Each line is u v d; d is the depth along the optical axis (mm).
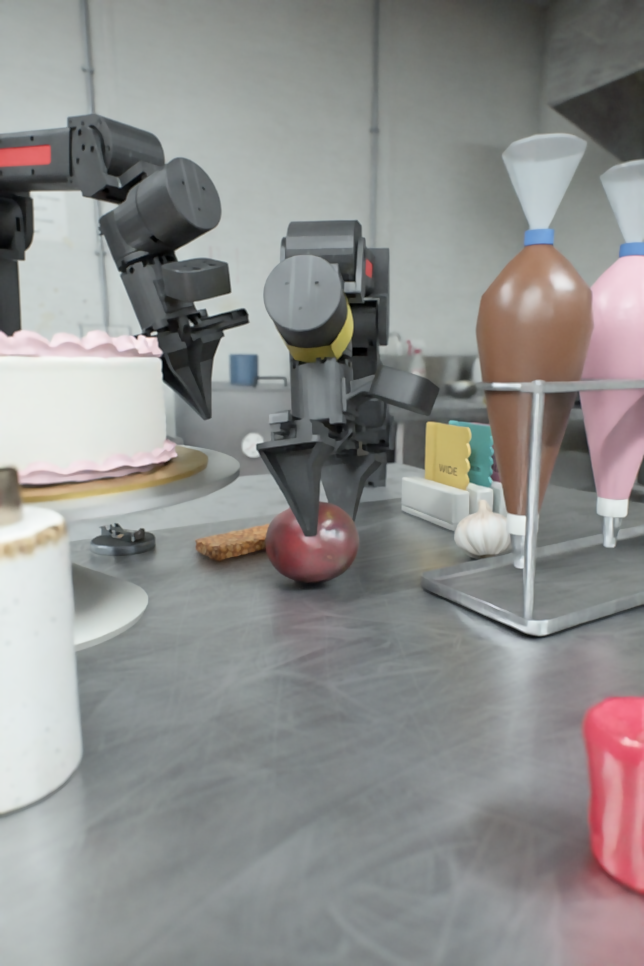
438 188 3132
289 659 428
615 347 532
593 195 3125
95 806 292
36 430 389
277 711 367
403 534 727
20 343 379
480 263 3335
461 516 741
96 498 377
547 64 3287
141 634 468
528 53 3270
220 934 229
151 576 588
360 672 412
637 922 235
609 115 2588
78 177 605
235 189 2641
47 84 2260
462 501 738
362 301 591
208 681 401
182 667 418
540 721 360
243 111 2608
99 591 487
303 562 538
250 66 2594
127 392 428
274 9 2606
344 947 224
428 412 546
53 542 289
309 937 227
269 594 543
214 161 2582
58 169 640
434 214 3144
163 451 461
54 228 2338
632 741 237
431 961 219
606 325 532
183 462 479
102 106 2354
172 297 571
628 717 267
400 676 407
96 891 247
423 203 3103
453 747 335
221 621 489
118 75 2365
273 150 2694
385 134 2942
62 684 302
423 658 431
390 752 331
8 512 288
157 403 462
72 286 2397
